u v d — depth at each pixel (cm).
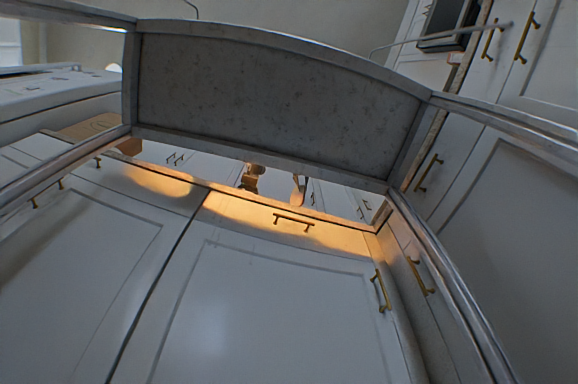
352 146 58.3
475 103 31.5
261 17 171.7
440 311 36.2
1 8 9.3
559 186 19.2
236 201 63.8
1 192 16.6
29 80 56.5
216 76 49.0
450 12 75.5
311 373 28.8
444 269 32.7
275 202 69.0
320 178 59.4
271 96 51.8
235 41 44.6
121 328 23.6
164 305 30.5
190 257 41.4
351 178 59.2
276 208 67.7
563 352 11.4
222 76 49.0
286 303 40.6
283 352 31.2
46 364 13.4
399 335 38.6
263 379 26.1
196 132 56.6
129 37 38.7
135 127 51.5
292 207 69.7
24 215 27.6
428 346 34.7
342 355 33.1
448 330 32.0
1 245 20.4
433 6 88.5
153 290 31.9
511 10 26.7
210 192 63.1
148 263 35.9
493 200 32.8
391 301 47.3
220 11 166.7
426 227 43.9
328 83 49.9
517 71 27.7
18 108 40.2
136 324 25.5
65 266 26.6
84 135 66.6
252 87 50.6
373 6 161.2
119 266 33.0
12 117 38.7
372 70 44.4
